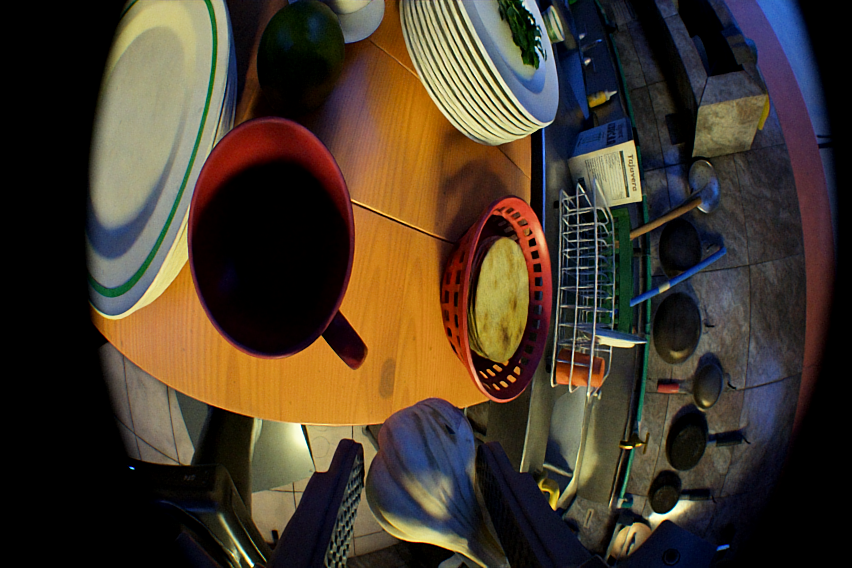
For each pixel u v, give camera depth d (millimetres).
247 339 63
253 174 99
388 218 212
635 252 713
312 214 158
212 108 70
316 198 138
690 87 434
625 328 529
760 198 320
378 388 187
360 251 189
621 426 612
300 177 126
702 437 334
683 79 486
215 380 85
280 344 74
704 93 385
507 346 261
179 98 54
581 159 564
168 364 52
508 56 239
